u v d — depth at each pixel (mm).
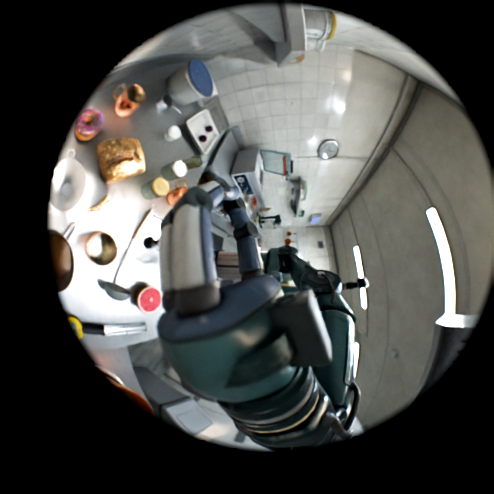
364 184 1721
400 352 580
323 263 3179
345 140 1089
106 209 160
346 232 2560
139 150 206
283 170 1235
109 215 171
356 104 685
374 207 1553
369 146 1090
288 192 2076
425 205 685
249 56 383
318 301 166
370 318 1428
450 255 385
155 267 332
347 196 2089
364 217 1843
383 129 832
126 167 179
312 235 3559
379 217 1455
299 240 3546
